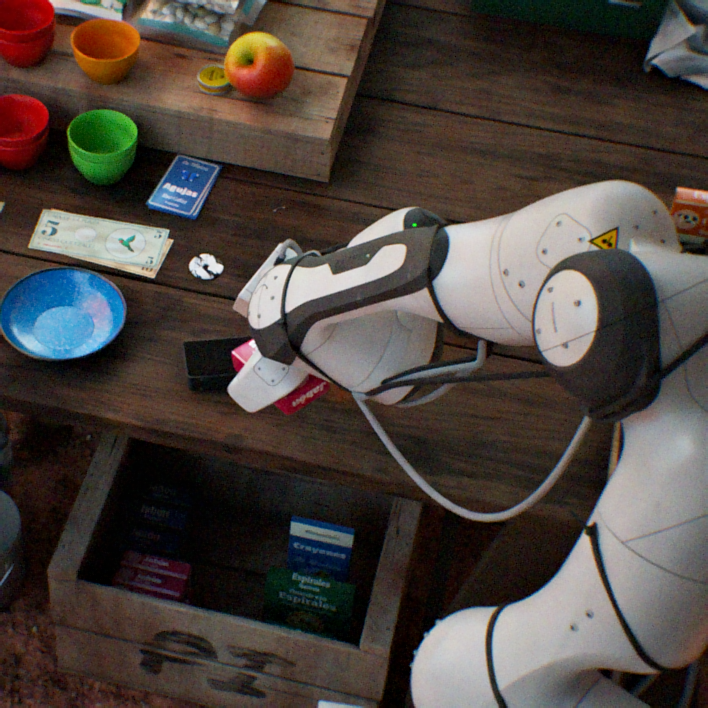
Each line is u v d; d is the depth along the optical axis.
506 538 1.907
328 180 2.062
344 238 2.005
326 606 2.350
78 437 2.677
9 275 1.947
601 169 2.100
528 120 2.158
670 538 1.139
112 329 1.881
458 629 1.283
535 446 1.801
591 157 2.114
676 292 1.144
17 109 2.072
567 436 1.812
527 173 2.091
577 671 1.212
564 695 1.238
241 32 2.142
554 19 2.282
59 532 2.554
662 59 2.207
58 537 2.548
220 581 2.489
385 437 1.508
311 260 1.482
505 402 1.841
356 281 1.406
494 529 2.581
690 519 1.132
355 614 2.458
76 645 2.327
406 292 1.363
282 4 2.184
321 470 1.781
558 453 1.796
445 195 2.060
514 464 1.784
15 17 2.090
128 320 1.905
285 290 1.475
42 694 2.370
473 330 1.362
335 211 2.035
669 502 1.136
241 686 2.294
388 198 2.054
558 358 1.158
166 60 2.100
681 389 1.146
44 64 2.087
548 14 2.278
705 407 1.143
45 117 2.050
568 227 1.248
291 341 1.477
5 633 2.434
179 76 2.080
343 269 1.426
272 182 2.067
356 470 1.772
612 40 2.274
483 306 1.328
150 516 2.490
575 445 1.291
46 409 1.825
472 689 1.256
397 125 2.145
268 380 1.648
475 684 1.254
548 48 2.258
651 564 1.150
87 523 2.249
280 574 2.351
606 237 1.230
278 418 1.816
